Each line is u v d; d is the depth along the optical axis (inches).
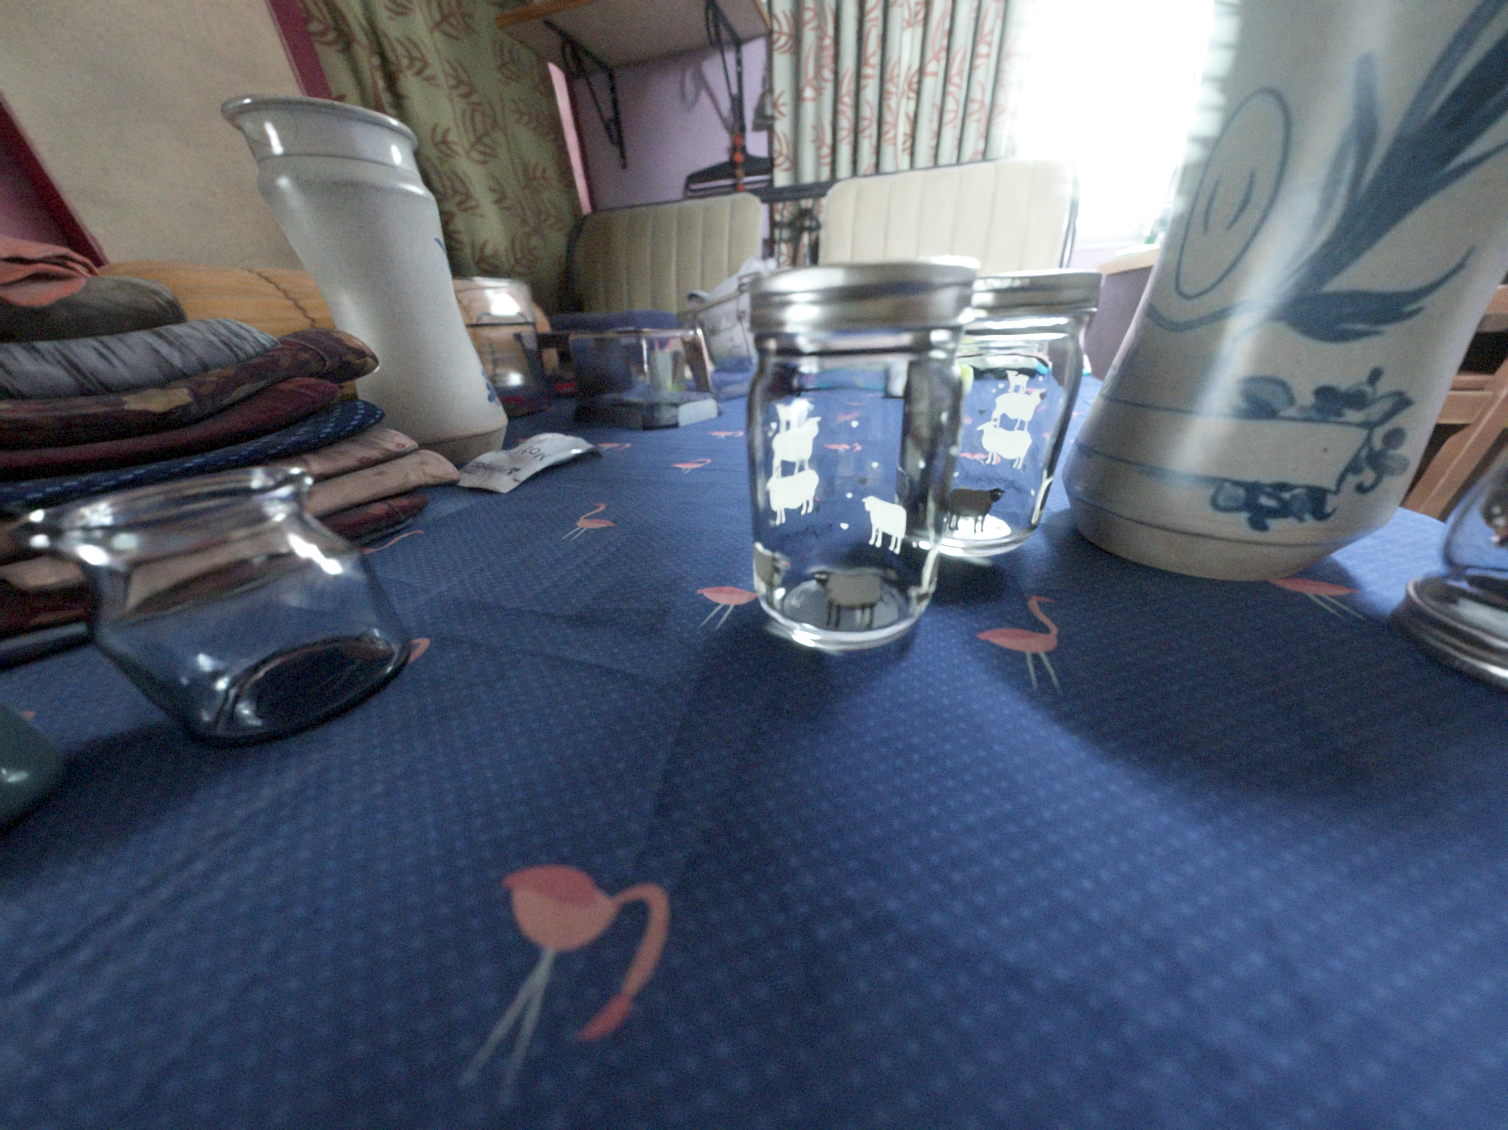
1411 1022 3.40
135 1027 3.70
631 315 45.53
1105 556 9.83
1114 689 6.46
